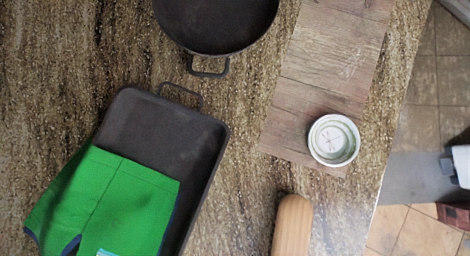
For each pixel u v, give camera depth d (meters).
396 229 1.290
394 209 1.300
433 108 1.345
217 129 0.446
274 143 0.446
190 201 0.437
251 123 0.451
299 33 0.465
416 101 1.350
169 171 0.443
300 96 0.453
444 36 1.383
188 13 0.467
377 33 0.463
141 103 0.455
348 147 0.432
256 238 0.431
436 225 1.290
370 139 0.445
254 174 0.442
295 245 0.365
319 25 0.466
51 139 0.453
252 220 0.435
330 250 0.428
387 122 0.448
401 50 0.460
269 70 0.460
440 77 1.361
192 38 0.463
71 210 0.394
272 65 0.461
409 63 0.458
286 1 0.472
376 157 0.442
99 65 0.465
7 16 0.477
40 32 0.473
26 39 0.472
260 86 0.457
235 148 0.447
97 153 0.405
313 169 0.442
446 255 1.276
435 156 1.320
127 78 0.462
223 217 0.436
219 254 0.430
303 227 0.368
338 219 0.433
